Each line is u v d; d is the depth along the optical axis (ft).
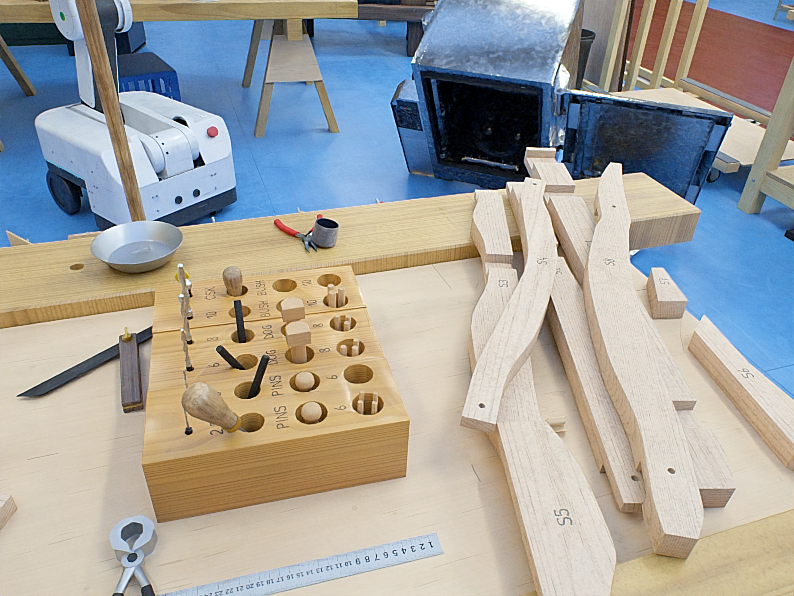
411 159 9.659
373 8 14.814
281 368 2.541
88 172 7.437
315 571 2.162
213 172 8.127
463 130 9.702
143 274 3.440
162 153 7.509
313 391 2.435
